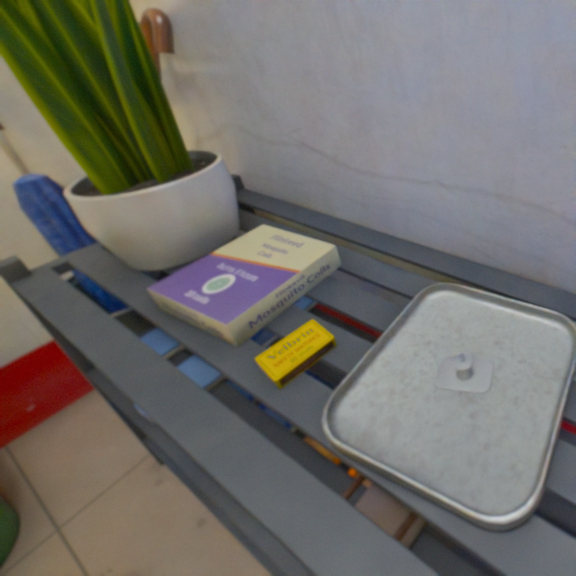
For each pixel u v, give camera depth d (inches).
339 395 11.79
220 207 19.07
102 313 15.74
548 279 17.25
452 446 10.50
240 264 16.60
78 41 14.94
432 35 14.65
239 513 14.62
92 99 16.02
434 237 19.86
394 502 14.38
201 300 14.61
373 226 22.11
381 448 10.51
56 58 14.87
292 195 25.07
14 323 25.64
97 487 23.74
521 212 16.32
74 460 25.23
